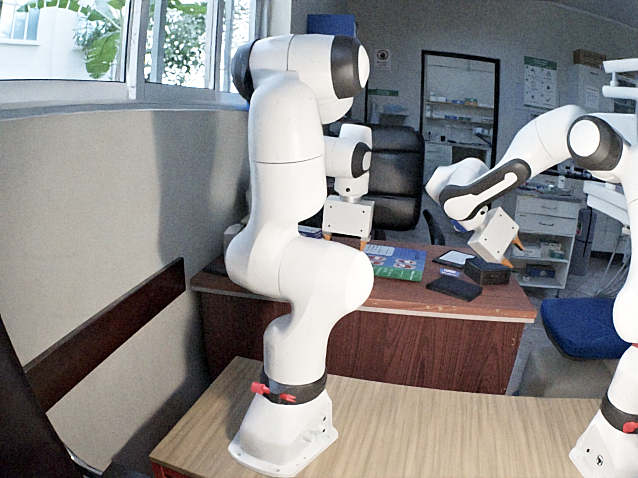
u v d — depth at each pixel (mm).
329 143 972
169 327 1102
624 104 3502
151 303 969
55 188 631
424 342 1116
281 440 663
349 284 612
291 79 560
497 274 1181
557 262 3020
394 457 699
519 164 799
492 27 3877
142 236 942
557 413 772
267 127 549
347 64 563
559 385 1393
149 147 928
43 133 579
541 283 2915
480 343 1084
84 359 711
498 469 639
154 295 982
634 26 3325
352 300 623
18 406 433
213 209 1344
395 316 1111
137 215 912
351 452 716
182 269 1125
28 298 579
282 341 679
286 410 694
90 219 742
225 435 747
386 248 1499
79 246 714
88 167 717
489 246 1055
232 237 1280
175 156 1059
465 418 798
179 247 1135
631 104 3588
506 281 1194
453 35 4006
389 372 1163
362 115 4473
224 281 1171
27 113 646
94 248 762
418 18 4029
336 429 781
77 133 668
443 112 7692
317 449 712
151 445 993
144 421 964
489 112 7498
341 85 584
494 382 1109
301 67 576
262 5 1948
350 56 560
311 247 648
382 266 1329
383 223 2262
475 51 4007
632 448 510
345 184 1068
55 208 637
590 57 3470
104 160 765
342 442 744
